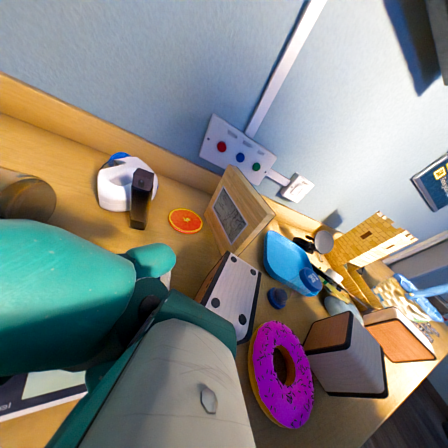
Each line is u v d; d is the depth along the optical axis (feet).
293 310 0.988
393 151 1.549
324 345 0.713
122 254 0.239
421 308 1.448
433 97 1.228
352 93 1.119
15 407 0.304
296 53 0.877
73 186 0.778
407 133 1.426
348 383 0.634
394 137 1.435
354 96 1.135
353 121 1.267
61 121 0.924
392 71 1.060
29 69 0.806
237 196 0.854
